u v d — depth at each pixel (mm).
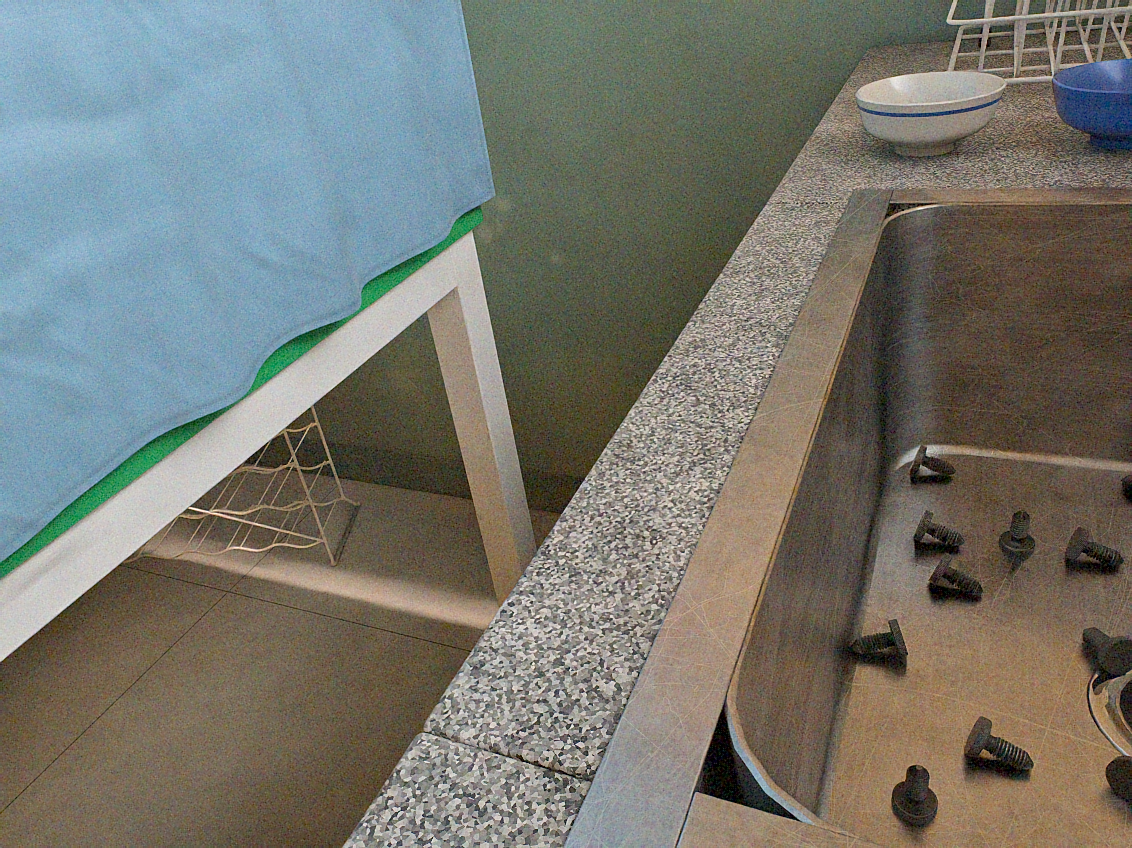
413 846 230
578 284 1450
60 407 453
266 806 1259
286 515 1897
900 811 412
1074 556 534
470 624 1523
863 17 1068
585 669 274
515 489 1023
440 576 1646
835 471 424
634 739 246
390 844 231
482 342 915
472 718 263
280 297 598
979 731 425
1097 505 582
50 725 1458
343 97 638
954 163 648
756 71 1153
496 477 987
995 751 426
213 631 1603
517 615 299
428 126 728
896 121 645
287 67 557
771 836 216
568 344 1526
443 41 747
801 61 1124
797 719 364
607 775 237
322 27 611
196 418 527
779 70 1141
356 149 658
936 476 633
